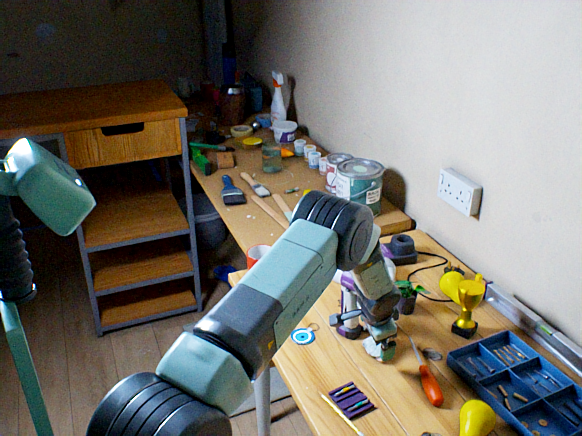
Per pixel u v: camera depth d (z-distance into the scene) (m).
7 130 1.990
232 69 3.109
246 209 1.937
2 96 2.355
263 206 1.944
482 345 1.318
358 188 1.805
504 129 1.421
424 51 1.667
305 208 0.789
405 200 1.923
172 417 0.557
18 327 0.523
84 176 4.038
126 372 2.318
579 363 1.234
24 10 3.535
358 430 1.116
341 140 2.292
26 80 3.715
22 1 3.510
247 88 2.815
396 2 1.752
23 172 0.496
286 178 2.156
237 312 0.661
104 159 2.164
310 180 2.138
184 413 0.562
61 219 0.518
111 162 2.181
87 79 3.857
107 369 2.334
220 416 0.583
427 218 1.819
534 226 1.389
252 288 0.690
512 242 1.472
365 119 2.074
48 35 3.647
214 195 2.035
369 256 0.901
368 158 2.109
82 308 2.695
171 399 0.580
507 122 1.407
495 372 1.255
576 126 1.218
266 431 1.831
